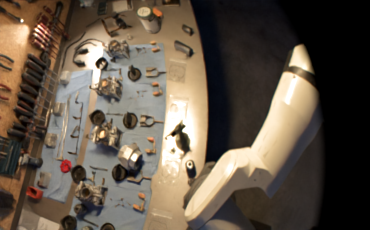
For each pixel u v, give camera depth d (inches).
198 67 22.55
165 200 25.17
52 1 41.74
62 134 42.74
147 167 28.49
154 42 28.52
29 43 40.01
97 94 35.74
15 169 43.05
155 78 29.10
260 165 3.92
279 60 18.49
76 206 33.83
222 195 5.56
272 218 21.44
